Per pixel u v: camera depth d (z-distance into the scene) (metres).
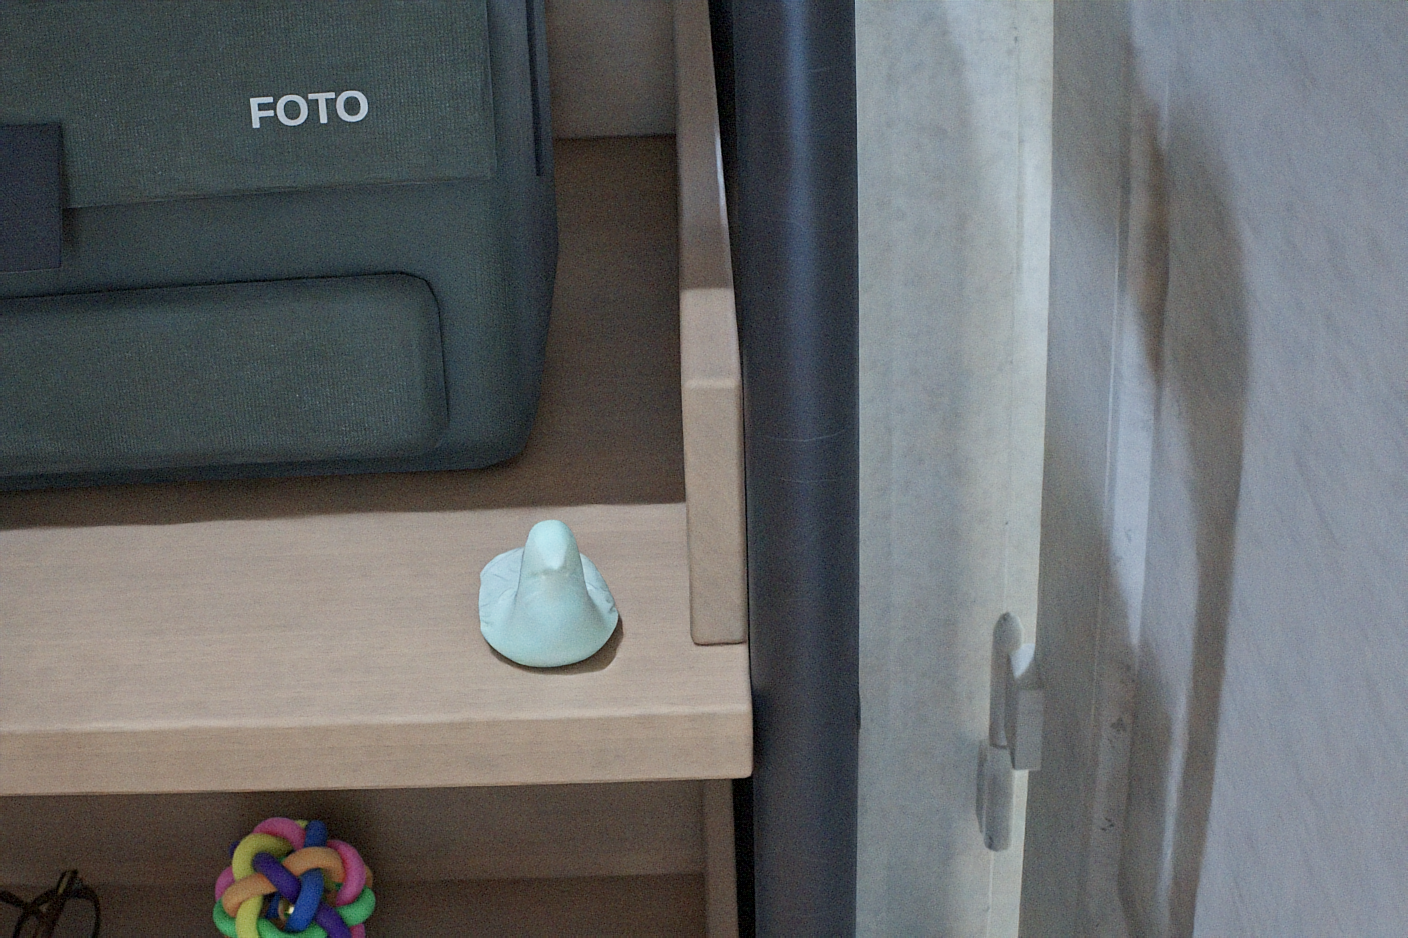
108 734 0.442
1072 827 0.826
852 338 0.404
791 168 0.383
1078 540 0.794
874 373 0.877
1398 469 0.423
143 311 0.497
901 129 0.829
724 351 0.442
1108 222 0.703
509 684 0.448
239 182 0.485
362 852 0.950
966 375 0.876
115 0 0.464
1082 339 0.765
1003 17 0.808
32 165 0.476
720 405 0.431
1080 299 0.765
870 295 0.860
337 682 0.452
